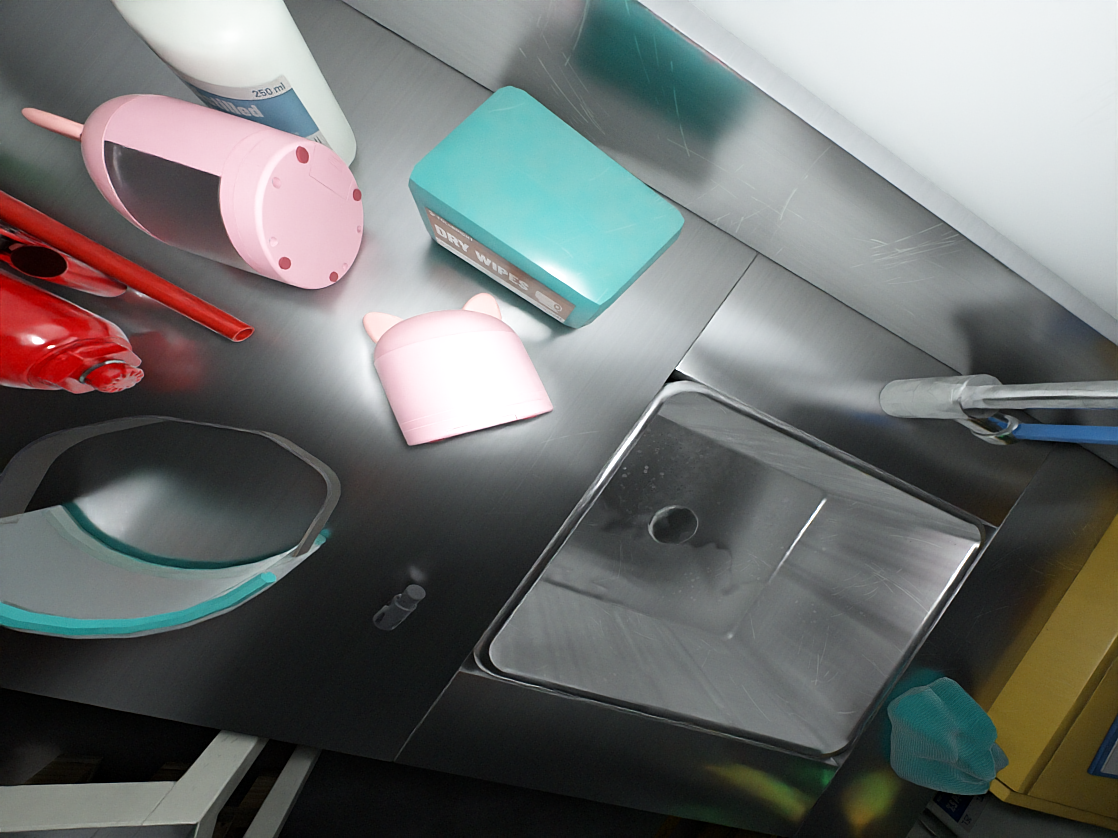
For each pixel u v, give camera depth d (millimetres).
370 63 236
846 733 367
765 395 311
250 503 246
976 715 346
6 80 204
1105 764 403
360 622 266
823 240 258
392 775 1196
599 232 198
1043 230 211
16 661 230
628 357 285
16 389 217
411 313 254
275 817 510
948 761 337
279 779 558
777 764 349
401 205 246
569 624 399
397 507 264
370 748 276
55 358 182
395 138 242
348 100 235
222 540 245
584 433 284
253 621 253
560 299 218
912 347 334
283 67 164
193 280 229
